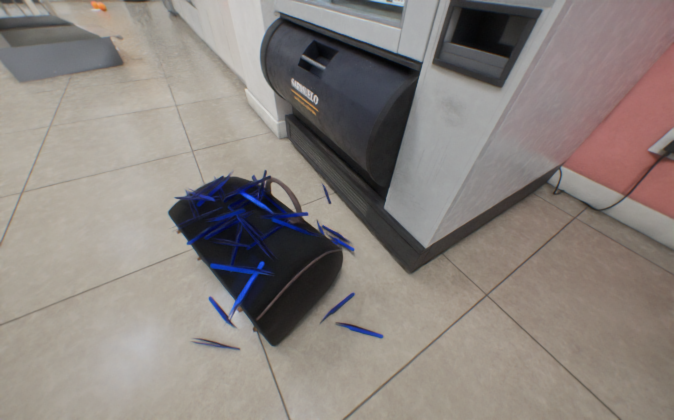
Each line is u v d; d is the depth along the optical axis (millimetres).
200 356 543
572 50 337
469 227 729
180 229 568
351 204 844
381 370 539
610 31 367
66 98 1471
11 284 641
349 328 591
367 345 574
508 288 695
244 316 609
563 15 267
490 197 629
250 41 1094
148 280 666
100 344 552
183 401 487
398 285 687
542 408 503
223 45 1700
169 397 490
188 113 1398
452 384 526
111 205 859
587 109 596
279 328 494
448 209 495
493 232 845
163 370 522
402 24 429
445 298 665
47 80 1662
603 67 457
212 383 510
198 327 586
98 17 3393
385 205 682
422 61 424
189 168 1030
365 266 726
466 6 329
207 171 1021
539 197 994
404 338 588
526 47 293
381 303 648
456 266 740
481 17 388
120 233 774
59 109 1365
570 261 771
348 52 584
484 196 589
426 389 518
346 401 498
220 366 531
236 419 471
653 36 506
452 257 763
